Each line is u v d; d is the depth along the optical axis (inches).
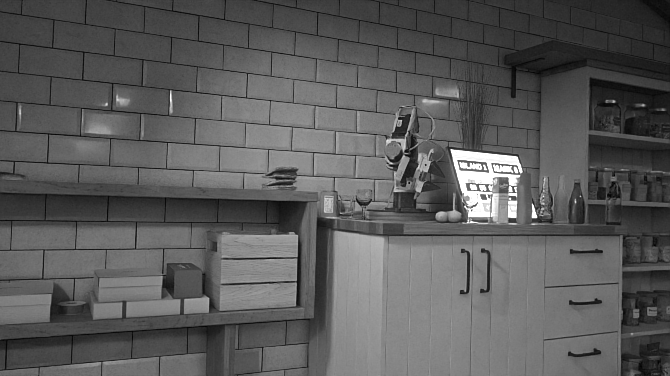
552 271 83.99
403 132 85.35
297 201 82.66
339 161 94.35
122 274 70.93
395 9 99.61
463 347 76.52
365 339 74.47
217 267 76.33
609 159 122.76
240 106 86.97
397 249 72.10
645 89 123.18
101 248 78.10
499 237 79.56
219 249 75.71
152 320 69.67
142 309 69.74
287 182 81.68
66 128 76.24
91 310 70.28
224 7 86.21
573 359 85.69
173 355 82.21
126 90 79.69
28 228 74.10
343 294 80.84
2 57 73.03
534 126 113.78
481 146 107.96
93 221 77.76
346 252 80.49
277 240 78.08
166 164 82.17
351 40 95.79
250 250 76.36
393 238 71.86
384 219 84.09
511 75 111.28
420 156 81.21
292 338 90.22
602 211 121.56
